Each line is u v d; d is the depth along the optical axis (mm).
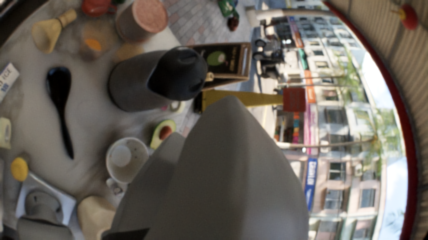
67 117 213
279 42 4194
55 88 182
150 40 365
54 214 120
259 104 1427
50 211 112
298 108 1254
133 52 351
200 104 1747
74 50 209
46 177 150
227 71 1191
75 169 220
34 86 137
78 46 216
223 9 2328
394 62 467
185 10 1537
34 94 139
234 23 2589
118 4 276
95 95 272
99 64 272
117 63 315
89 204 205
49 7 115
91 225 161
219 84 1353
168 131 412
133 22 252
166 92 221
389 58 527
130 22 254
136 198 55
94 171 263
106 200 260
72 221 174
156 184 65
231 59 1226
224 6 2408
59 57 180
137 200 55
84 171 240
